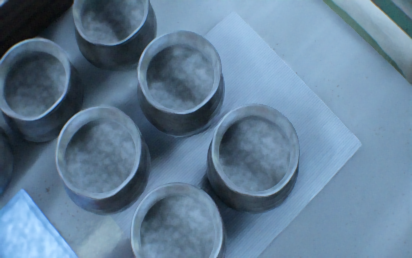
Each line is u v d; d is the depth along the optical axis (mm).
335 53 812
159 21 829
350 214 728
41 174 747
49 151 758
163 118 707
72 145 724
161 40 721
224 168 728
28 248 707
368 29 1050
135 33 724
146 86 707
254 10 836
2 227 716
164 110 683
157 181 741
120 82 794
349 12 1065
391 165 752
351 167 751
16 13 747
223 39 815
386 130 770
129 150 736
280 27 826
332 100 785
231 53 807
